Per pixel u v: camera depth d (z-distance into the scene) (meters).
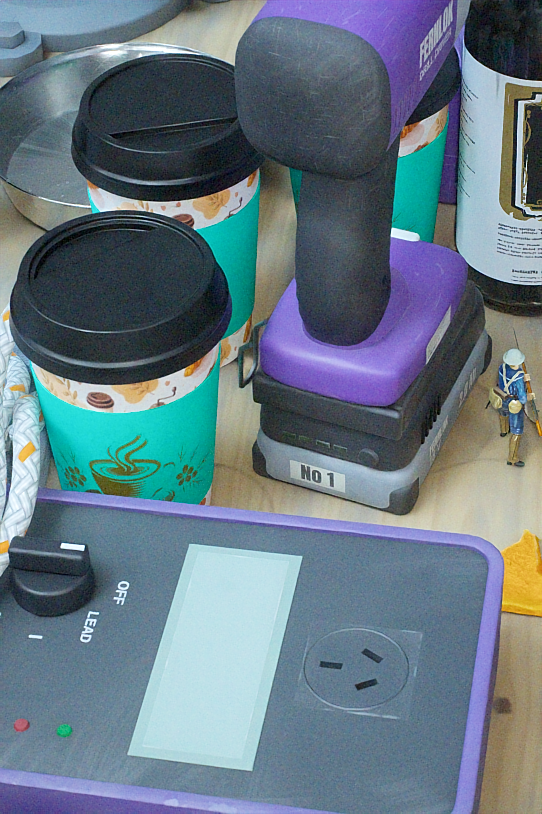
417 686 0.720
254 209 0.893
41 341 0.768
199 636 0.740
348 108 0.707
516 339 0.872
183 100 0.873
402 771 0.692
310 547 0.773
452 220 1.020
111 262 0.789
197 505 0.788
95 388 0.775
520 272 0.939
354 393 0.819
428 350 0.832
